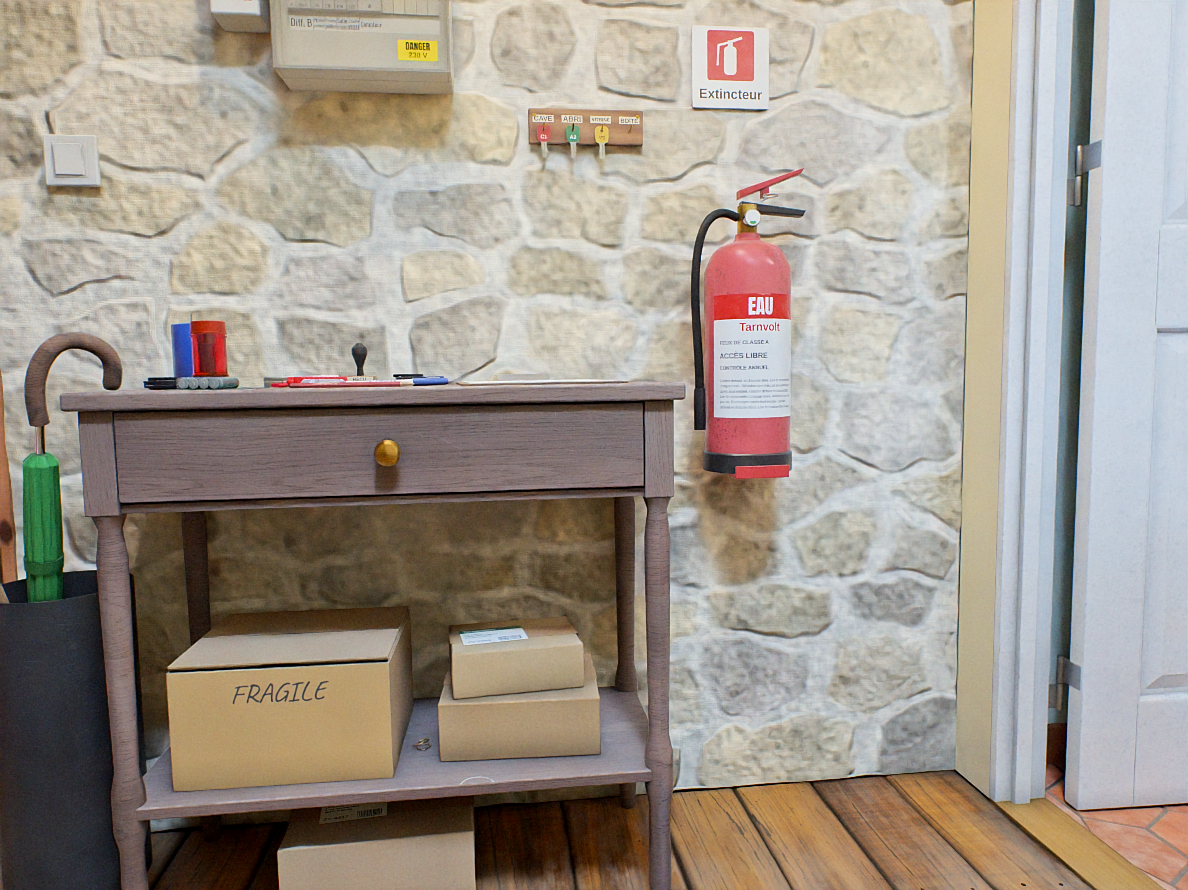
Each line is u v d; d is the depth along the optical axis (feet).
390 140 4.480
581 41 4.566
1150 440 4.518
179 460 3.389
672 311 4.765
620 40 4.572
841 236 4.846
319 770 3.713
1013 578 4.703
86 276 4.342
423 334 4.592
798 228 4.794
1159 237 4.418
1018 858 4.266
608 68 4.577
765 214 4.450
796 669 5.050
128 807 3.498
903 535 5.052
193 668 3.633
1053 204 4.535
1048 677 4.786
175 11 4.291
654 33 4.593
